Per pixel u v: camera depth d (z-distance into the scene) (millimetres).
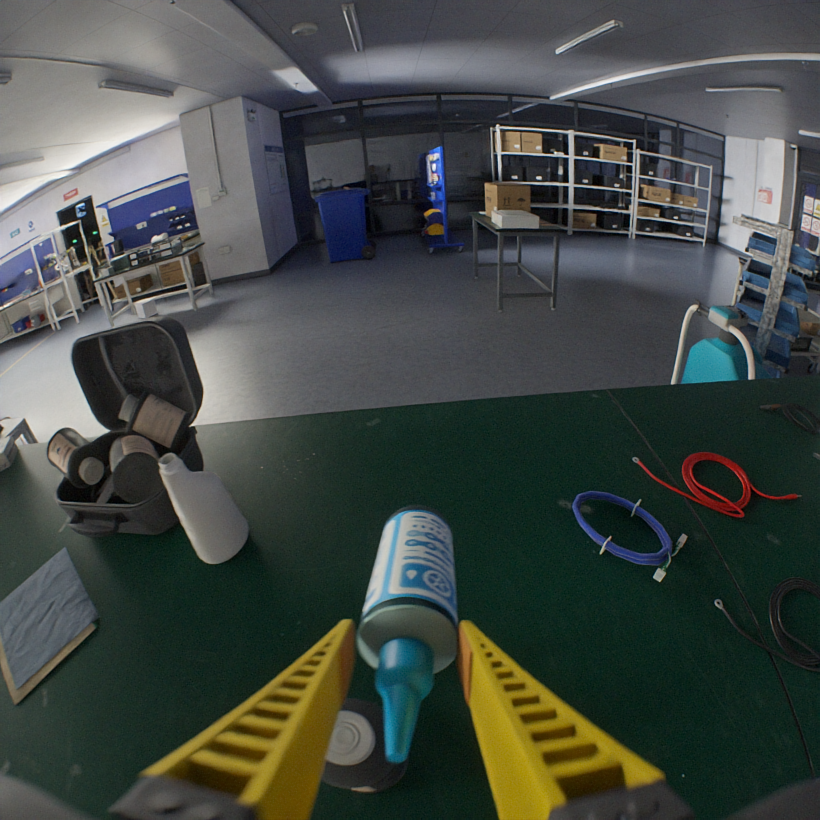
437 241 5563
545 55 3066
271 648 457
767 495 550
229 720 66
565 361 2649
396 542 208
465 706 385
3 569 524
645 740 308
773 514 521
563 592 494
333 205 5008
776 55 1168
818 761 177
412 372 2661
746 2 750
